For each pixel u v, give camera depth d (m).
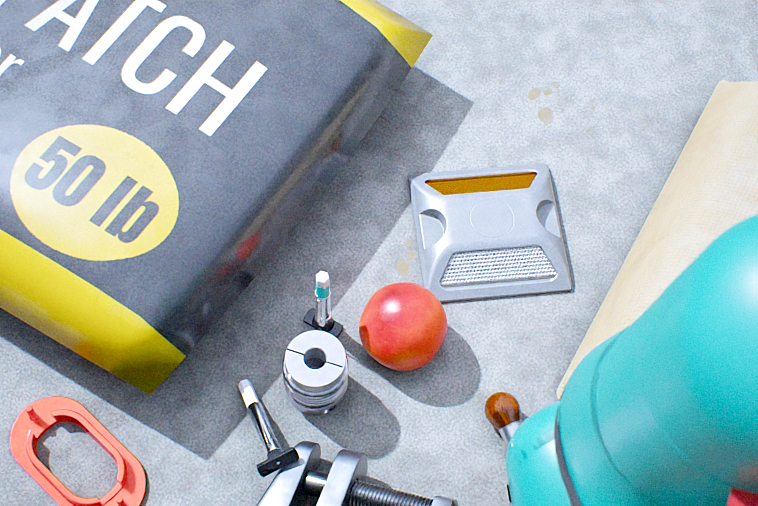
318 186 0.861
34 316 0.809
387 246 0.898
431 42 0.977
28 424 0.826
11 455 0.820
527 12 0.993
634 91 0.964
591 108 0.956
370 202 0.913
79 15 0.868
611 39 0.985
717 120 0.896
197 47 0.861
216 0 0.879
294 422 0.837
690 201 0.847
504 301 0.882
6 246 0.803
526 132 0.944
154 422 0.834
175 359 0.803
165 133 0.830
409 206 0.913
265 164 0.836
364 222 0.905
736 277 0.368
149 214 0.807
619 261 0.900
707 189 0.844
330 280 0.884
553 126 0.947
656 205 0.896
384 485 0.821
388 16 0.918
